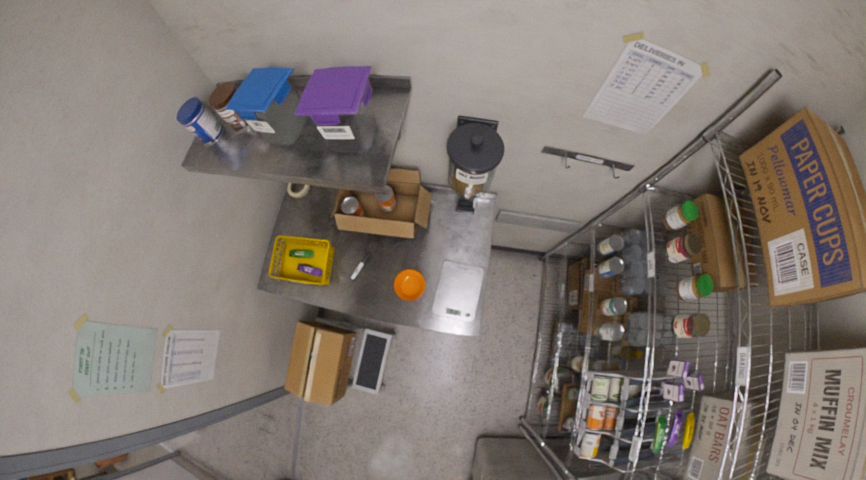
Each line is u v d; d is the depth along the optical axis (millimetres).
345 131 536
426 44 559
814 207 261
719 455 411
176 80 562
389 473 1531
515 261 2041
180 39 516
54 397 205
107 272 427
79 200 337
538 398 1703
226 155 640
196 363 746
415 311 1080
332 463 1546
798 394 236
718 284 603
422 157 1035
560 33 466
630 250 1088
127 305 487
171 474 1129
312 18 503
